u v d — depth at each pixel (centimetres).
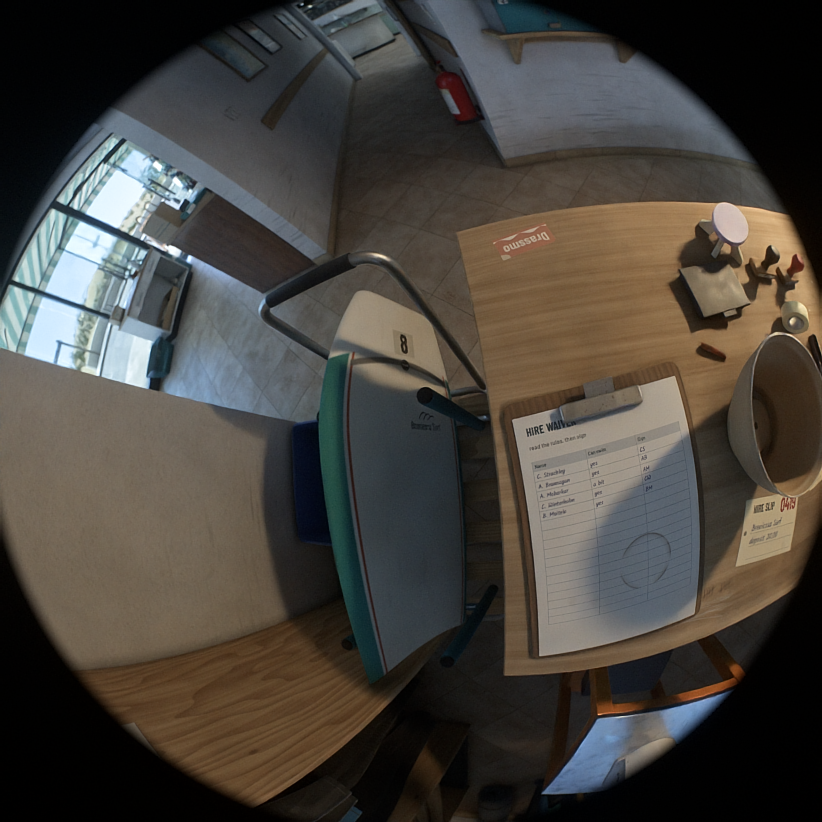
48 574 26.0
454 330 140.3
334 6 214.5
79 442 47.2
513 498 33.1
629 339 29.7
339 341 72.9
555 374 33.3
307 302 185.0
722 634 55.1
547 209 128.5
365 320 79.0
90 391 52.3
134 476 63.4
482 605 76.5
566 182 125.1
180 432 82.3
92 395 52.9
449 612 83.5
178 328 284.8
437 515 87.0
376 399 77.6
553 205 127.3
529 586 30.0
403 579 71.9
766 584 13.6
